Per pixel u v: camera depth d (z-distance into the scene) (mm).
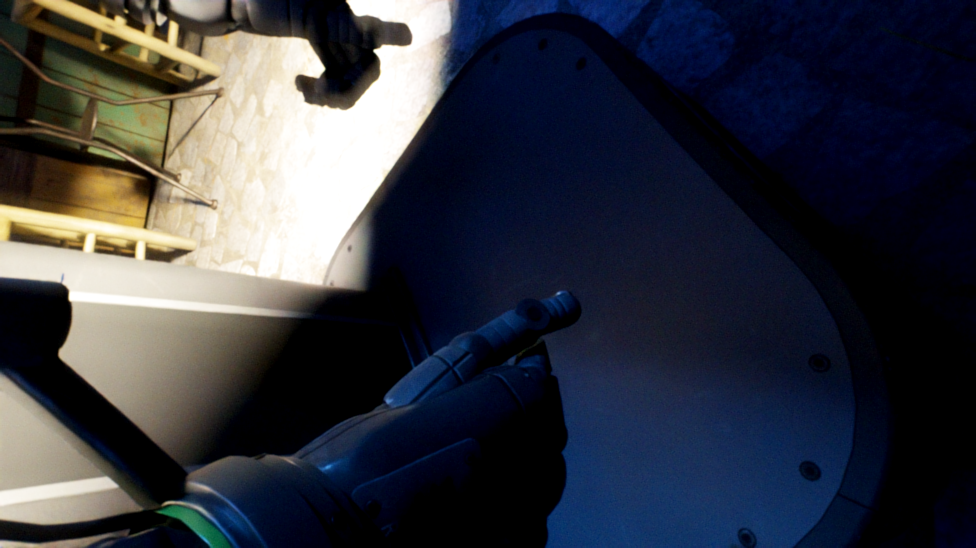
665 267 337
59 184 1827
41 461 272
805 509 273
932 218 464
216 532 119
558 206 402
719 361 307
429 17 992
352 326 451
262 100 1472
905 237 472
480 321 441
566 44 420
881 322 271
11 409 279
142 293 358
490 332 199
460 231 474
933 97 475
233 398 346
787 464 280
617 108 379
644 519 325
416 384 175
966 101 462
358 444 152
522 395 177
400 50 1047
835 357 272
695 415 312
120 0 302
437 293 483
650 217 349
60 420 122
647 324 340
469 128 485
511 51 462
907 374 278
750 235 306
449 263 478
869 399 263
